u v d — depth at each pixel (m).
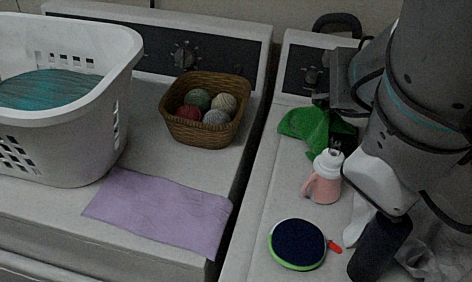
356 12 0.924
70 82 0.745
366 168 0.406
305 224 0.616
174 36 0.942
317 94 0.682
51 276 0.755
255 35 0.897
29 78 0.741
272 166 0.784
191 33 0.928
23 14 0.763
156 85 0.995
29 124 0.509
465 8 0.172
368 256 0.509
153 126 0.866
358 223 0.625
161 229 0.650
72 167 0.651
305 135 0.795
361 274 0.541
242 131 0.866
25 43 0.790
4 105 0.673
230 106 0.842
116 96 0.659
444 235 0.608
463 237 0.619
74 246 0.682
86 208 0.676
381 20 0.921
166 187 0.720
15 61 0.819
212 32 0.917
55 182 0.692
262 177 0.759
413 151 0.319
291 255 0.570
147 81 1.008
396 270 0.583
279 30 1.012
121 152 0.788
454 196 0.707
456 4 0.174
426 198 0.381
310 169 0.747
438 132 0.276
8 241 0.763
